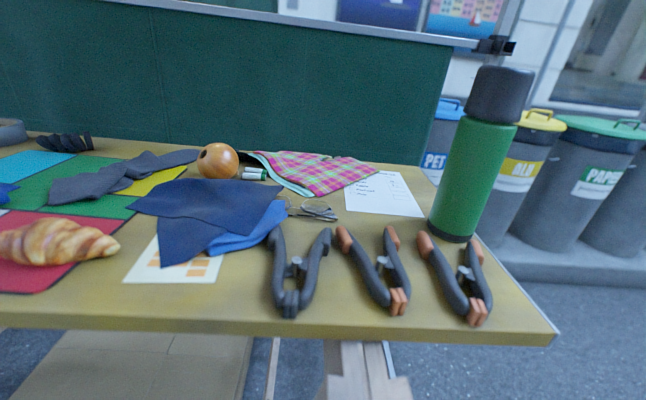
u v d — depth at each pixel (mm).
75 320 285
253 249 393
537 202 1546
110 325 290
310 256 362
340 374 291
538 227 1562
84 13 738
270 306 313
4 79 800
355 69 823
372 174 680
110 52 782
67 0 723
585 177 1364
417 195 605
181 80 818
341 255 403
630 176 1483
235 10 740
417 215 528
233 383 872
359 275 371
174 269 344
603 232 1616
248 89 838
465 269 369
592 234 1664
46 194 451
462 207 432
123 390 822
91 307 288
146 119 865
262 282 342
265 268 363
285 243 413
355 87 847
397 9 3096
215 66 808
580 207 1429
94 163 564
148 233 399
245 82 830
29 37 755
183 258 359
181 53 787
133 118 862
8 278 304
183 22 754
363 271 357
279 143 916
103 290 307
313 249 374
